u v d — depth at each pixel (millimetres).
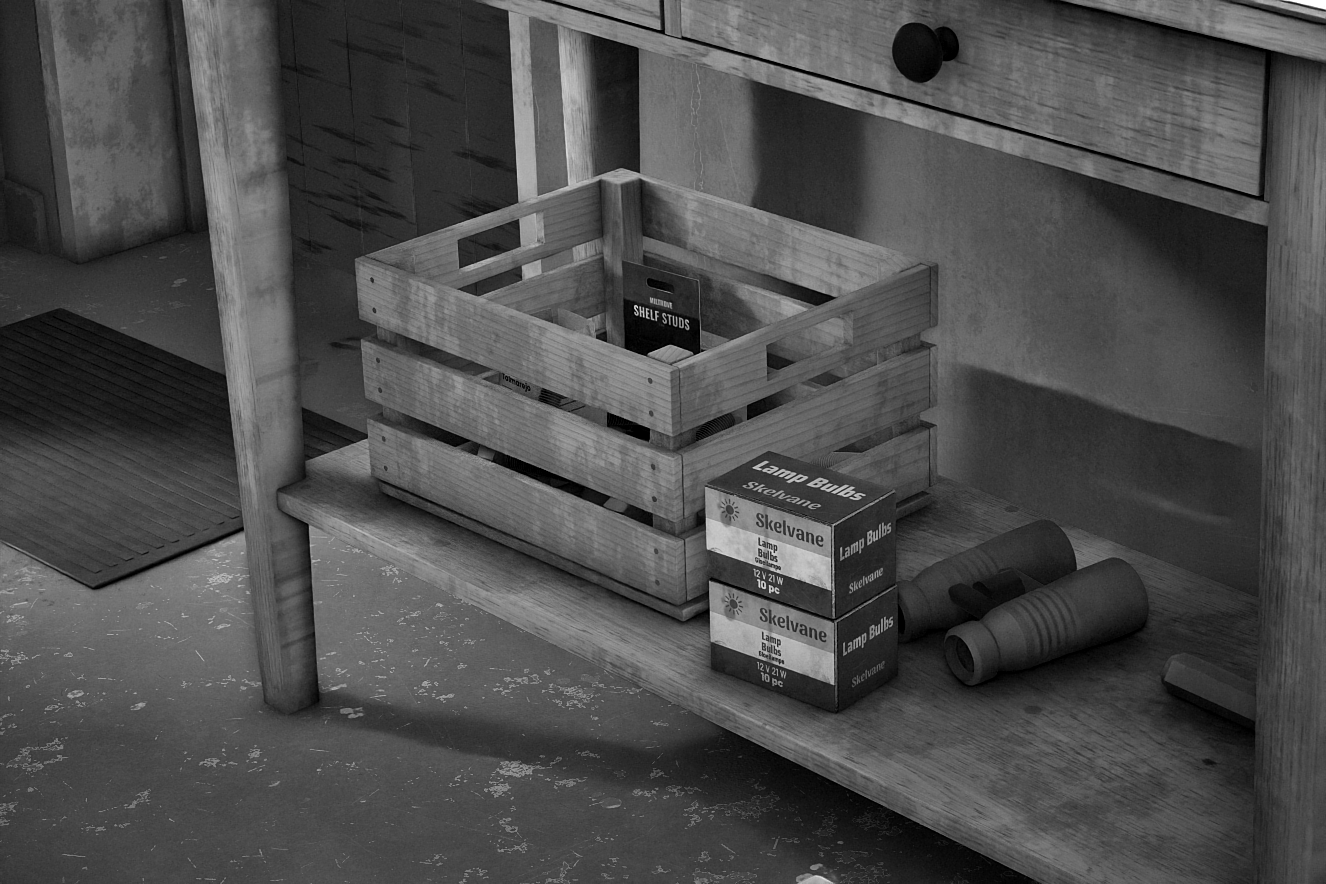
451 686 2607
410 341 2413
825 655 2115
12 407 3172
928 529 2388
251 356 2440
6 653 2686
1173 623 2234
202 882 2337
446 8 3206
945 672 2177
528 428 2303
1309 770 1746
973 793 2026
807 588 2106
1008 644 2146
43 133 3525
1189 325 2347
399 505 2457
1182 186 1704
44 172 3549
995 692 2149
